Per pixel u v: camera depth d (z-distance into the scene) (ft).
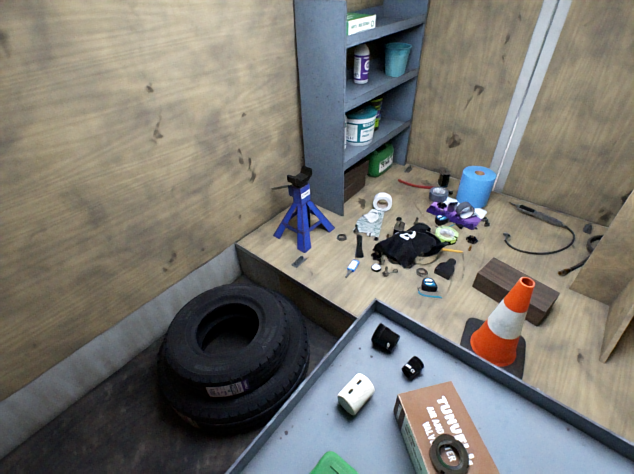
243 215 6.058
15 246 3.526
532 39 5.675
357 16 5.214
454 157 7.589
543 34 5.553
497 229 6.307
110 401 4.855
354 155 6.431
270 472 1.881
